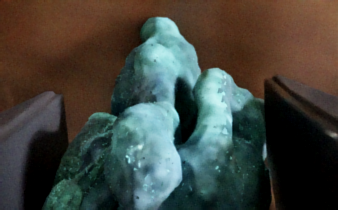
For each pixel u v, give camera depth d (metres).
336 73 0.084
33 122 0.061
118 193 0.050
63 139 0.076
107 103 0.095
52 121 0.070
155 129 0.050
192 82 0.073
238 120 0.066
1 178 0.051
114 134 0.052
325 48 0.083
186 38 0.086
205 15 0.084
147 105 0.055
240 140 0.062
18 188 0.056
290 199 0.064
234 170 0.056
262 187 0.058
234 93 0.068
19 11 0.090
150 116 0.052
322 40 0.082
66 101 0.096
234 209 0.053
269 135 0.075
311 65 0.084
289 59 0.085
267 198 0.061
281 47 0.084
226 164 0.055
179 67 0.072
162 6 0.085
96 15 0.088
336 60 0.083
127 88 0.074
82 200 0.055
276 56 0.085
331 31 0.081
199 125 0.058
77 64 0.092
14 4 0.090
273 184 0.074
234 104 0.066
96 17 0.088
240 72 0.087
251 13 0.083
